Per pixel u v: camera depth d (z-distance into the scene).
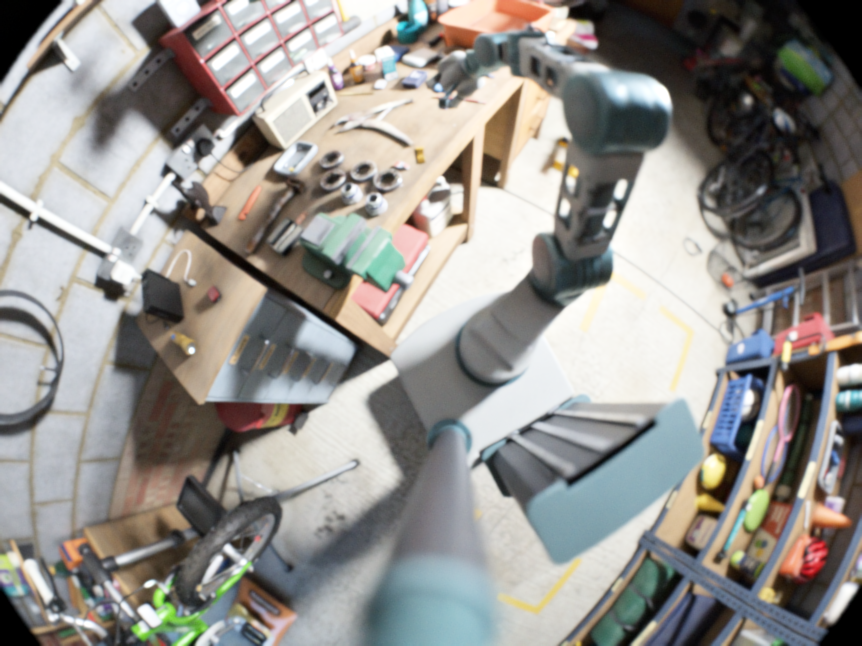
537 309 0.551
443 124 0.775
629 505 0.250
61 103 0.188
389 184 0.719
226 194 0.795
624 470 0.258
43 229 0.306
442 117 0.782
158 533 0.945
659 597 0.912
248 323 0.704
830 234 0.713
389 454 1.475
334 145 0.790
